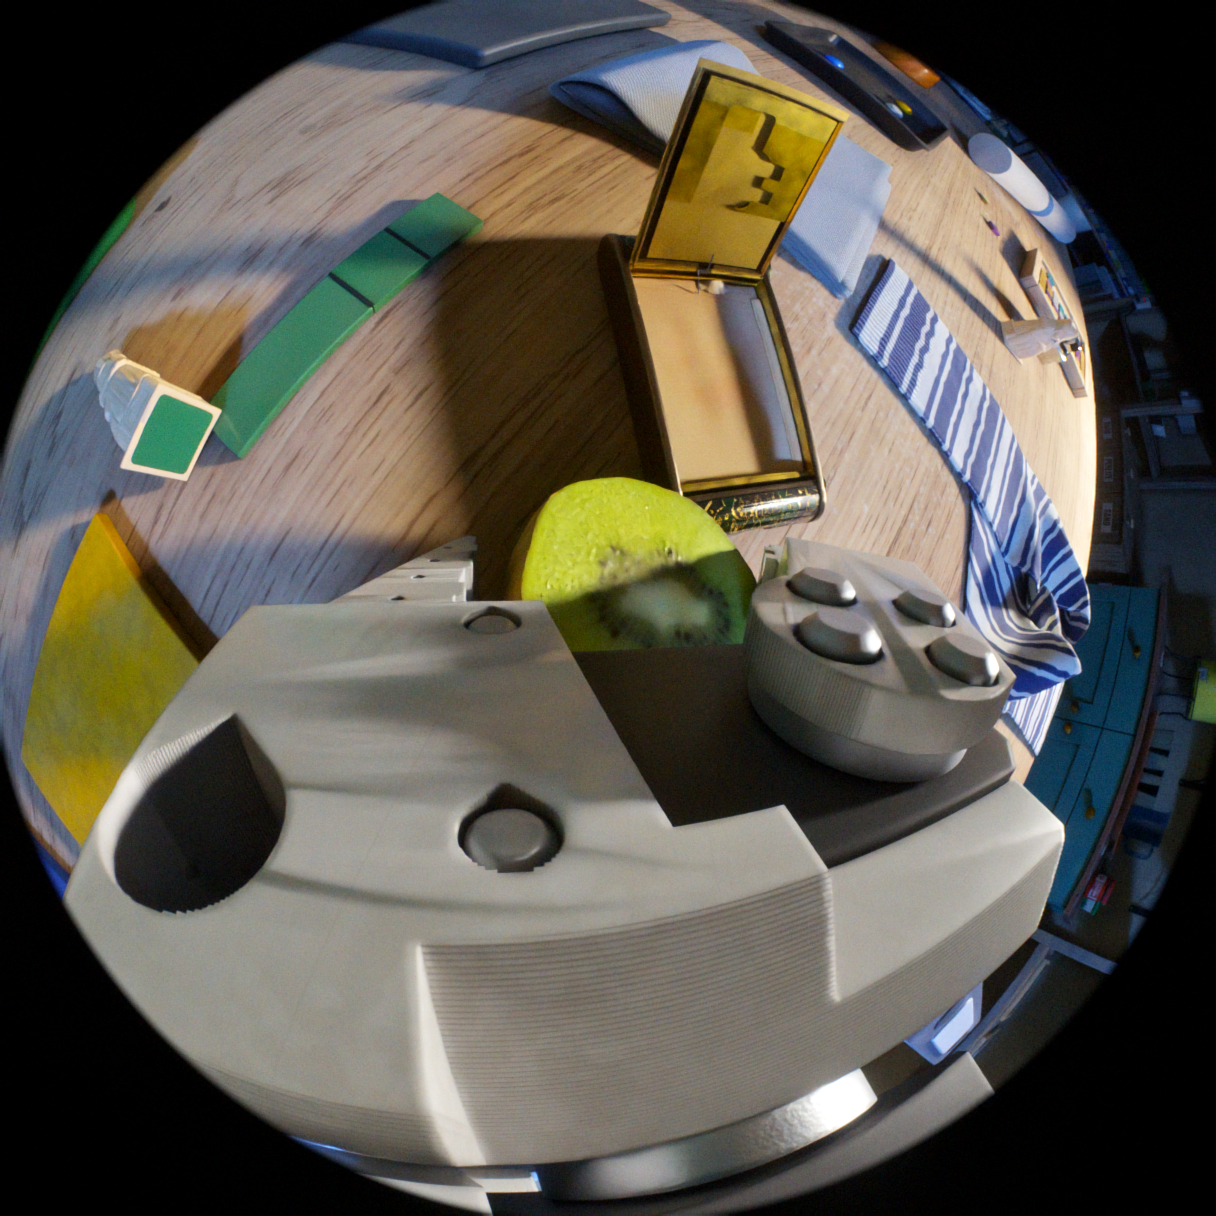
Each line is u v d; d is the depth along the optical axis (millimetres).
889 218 158
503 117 101
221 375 87
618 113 107
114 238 52
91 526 70
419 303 103
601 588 84
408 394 105
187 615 90
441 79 90
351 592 58
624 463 124
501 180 105
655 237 97
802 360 140
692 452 119
